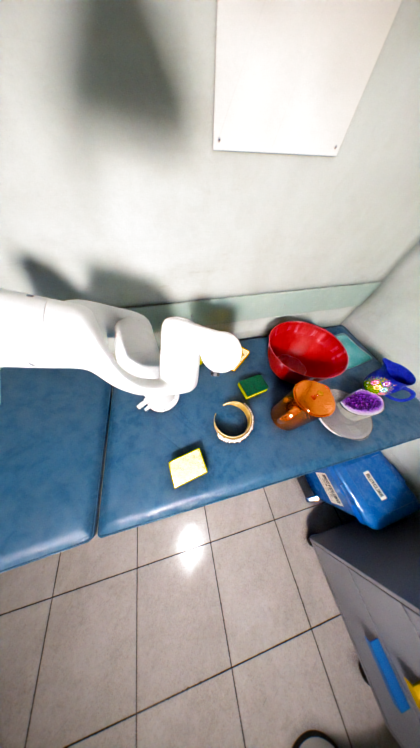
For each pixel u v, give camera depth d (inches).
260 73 10.12
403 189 17.31
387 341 28.62
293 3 8.70
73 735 22.86
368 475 28.52
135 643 27.29
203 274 19.99
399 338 26.98
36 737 22.67
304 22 9.16
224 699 24.85
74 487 16.76
